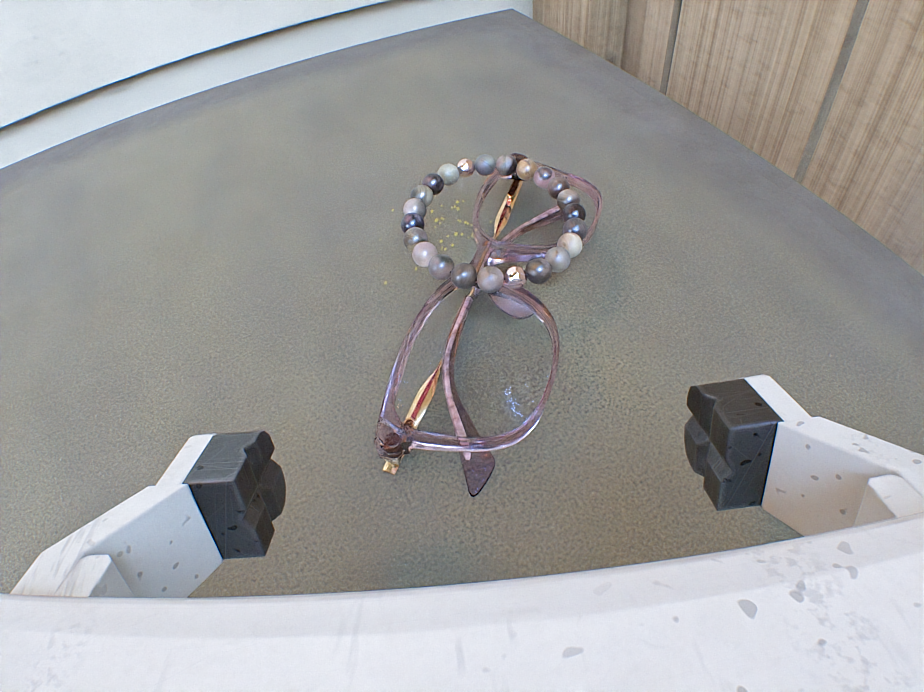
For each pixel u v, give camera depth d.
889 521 0.051
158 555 0.080
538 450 0.154
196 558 0.086
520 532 0.139
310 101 0.304
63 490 0.153
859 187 0.307
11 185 0.281
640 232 0.210
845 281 0.187
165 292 0.207
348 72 0.326
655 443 0.152
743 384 0.093
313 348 0.183
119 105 0.386
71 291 0.213
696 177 0.232
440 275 0.162
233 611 0.050
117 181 0.267
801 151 0.336
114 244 0.231
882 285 0.185
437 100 0.292
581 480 0.147
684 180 0.231
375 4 0.426
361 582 0.133
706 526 0.136
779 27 0.309
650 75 0.438
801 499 0.081
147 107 0.397
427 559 0.136
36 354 0.191
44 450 0.163
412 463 0.154
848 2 0.260
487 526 0.140
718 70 0.372
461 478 0.150
